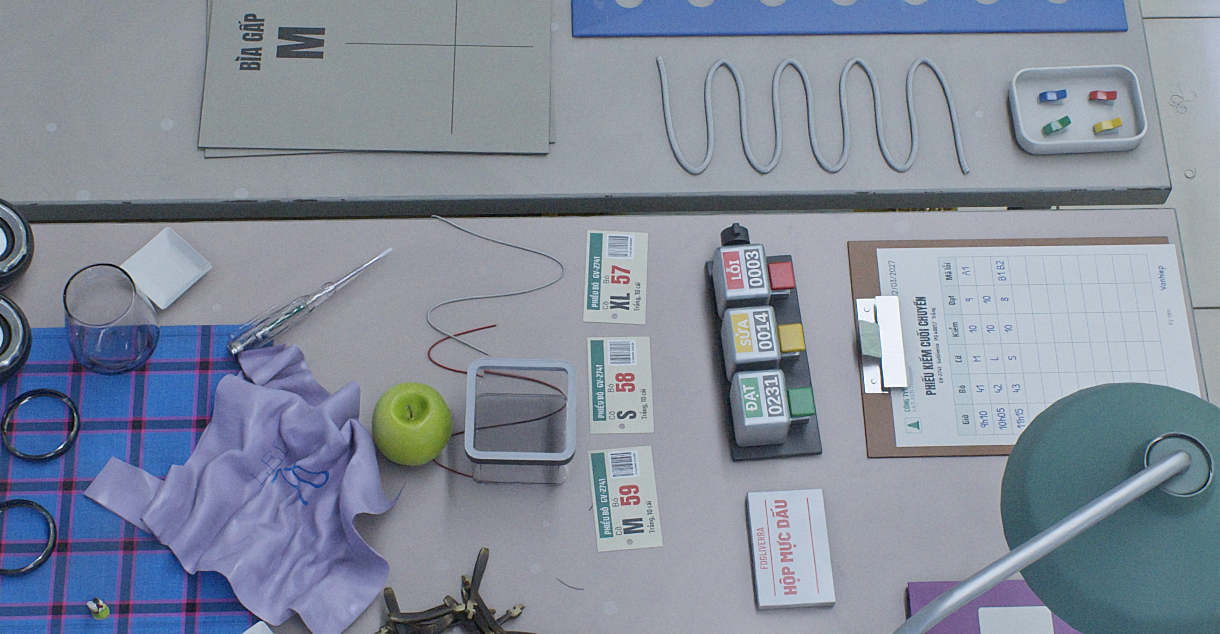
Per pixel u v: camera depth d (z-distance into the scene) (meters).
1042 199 2.165
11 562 1.940
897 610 1.948
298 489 1.948
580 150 2.153
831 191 2.142
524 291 2.078
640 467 2.002
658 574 1.956
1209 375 3.047
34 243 2.047
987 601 1.939
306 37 2.196
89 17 2.206
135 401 2.014
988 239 2.118
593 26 2.212
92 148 2.137
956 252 2.110
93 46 2.190
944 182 2.149
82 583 1.933
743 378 1.982
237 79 2.171
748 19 2.222
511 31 2.207
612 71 2.196
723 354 2.047
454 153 2.147
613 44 2.210
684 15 2.222
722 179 2.143
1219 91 3.261
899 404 2.035
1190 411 1.534
